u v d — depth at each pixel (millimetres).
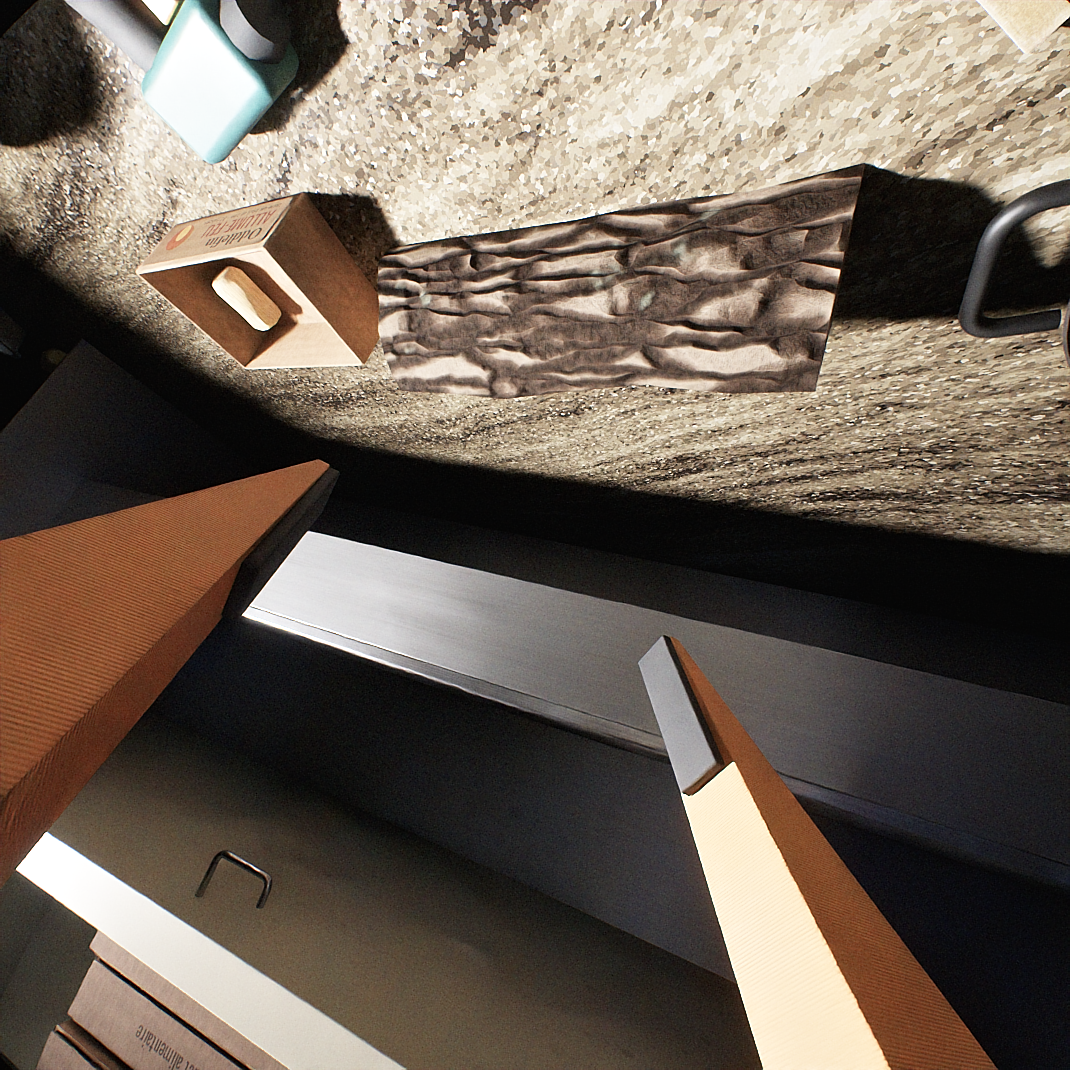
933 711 350
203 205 395
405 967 345
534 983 384
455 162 302
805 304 251
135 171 386
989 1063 55
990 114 213
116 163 384
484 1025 312
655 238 284
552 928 508
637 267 285
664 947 560
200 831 450
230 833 468
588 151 273
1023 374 314
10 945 712
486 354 342
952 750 338
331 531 937
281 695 813
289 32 253
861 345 330
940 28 195
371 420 640
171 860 381
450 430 601
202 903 338
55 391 657
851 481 458
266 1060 308
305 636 506
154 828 425
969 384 331
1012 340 297
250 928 328
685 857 591
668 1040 370
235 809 534
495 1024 316
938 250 266
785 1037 56
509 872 628
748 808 72
